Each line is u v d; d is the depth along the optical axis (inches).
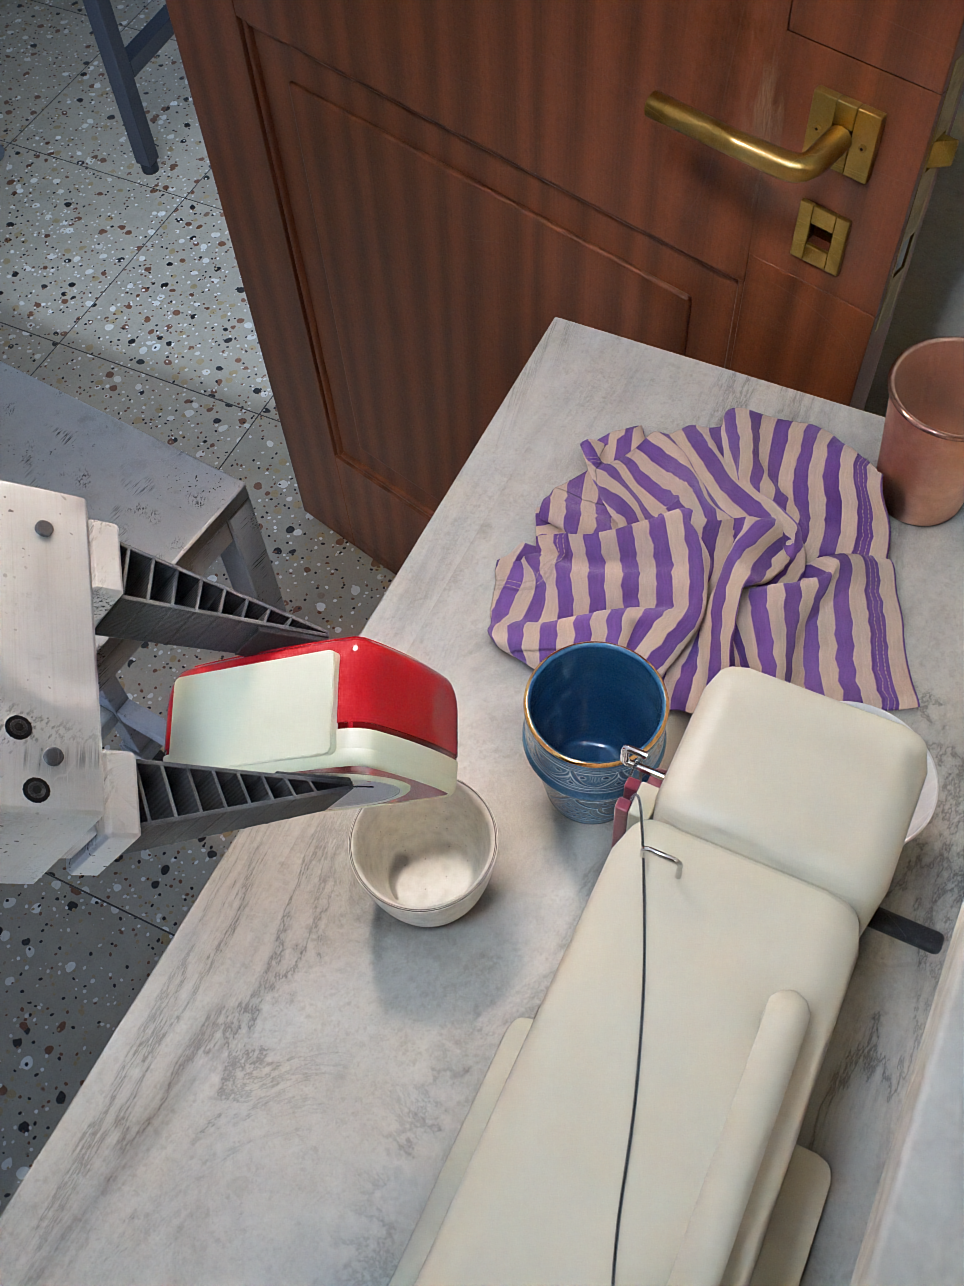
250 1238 26.27
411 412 59.99
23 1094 60.56
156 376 84.48
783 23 32.09
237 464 80.23
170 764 17.27
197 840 66.94
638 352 38.67
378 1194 26.59
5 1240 26.47
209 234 91.50
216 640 19.67
